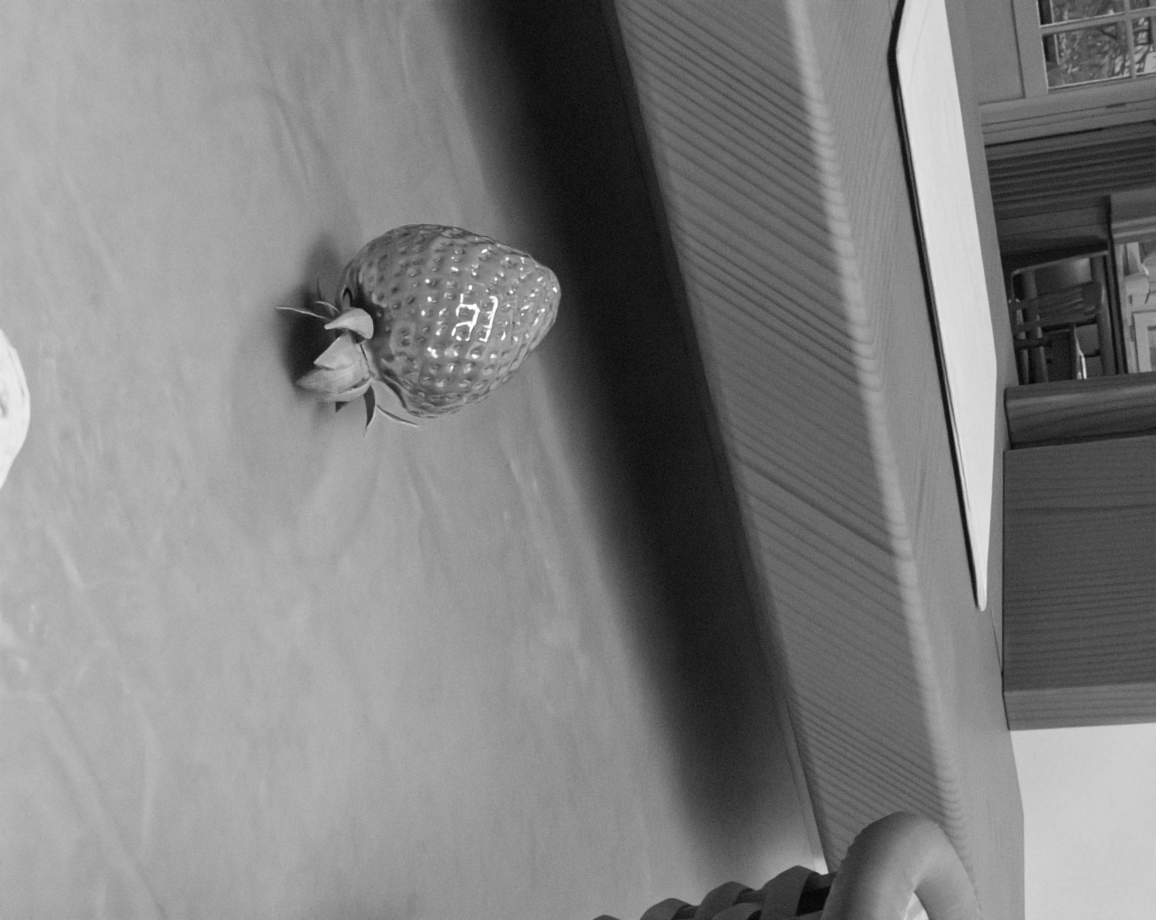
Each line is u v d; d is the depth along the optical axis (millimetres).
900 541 430
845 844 487
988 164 9163
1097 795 655
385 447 341
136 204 264
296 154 317
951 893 337
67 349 243
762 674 638
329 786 304
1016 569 678
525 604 408
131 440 256
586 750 439
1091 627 640
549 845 406
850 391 410
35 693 228
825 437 418
